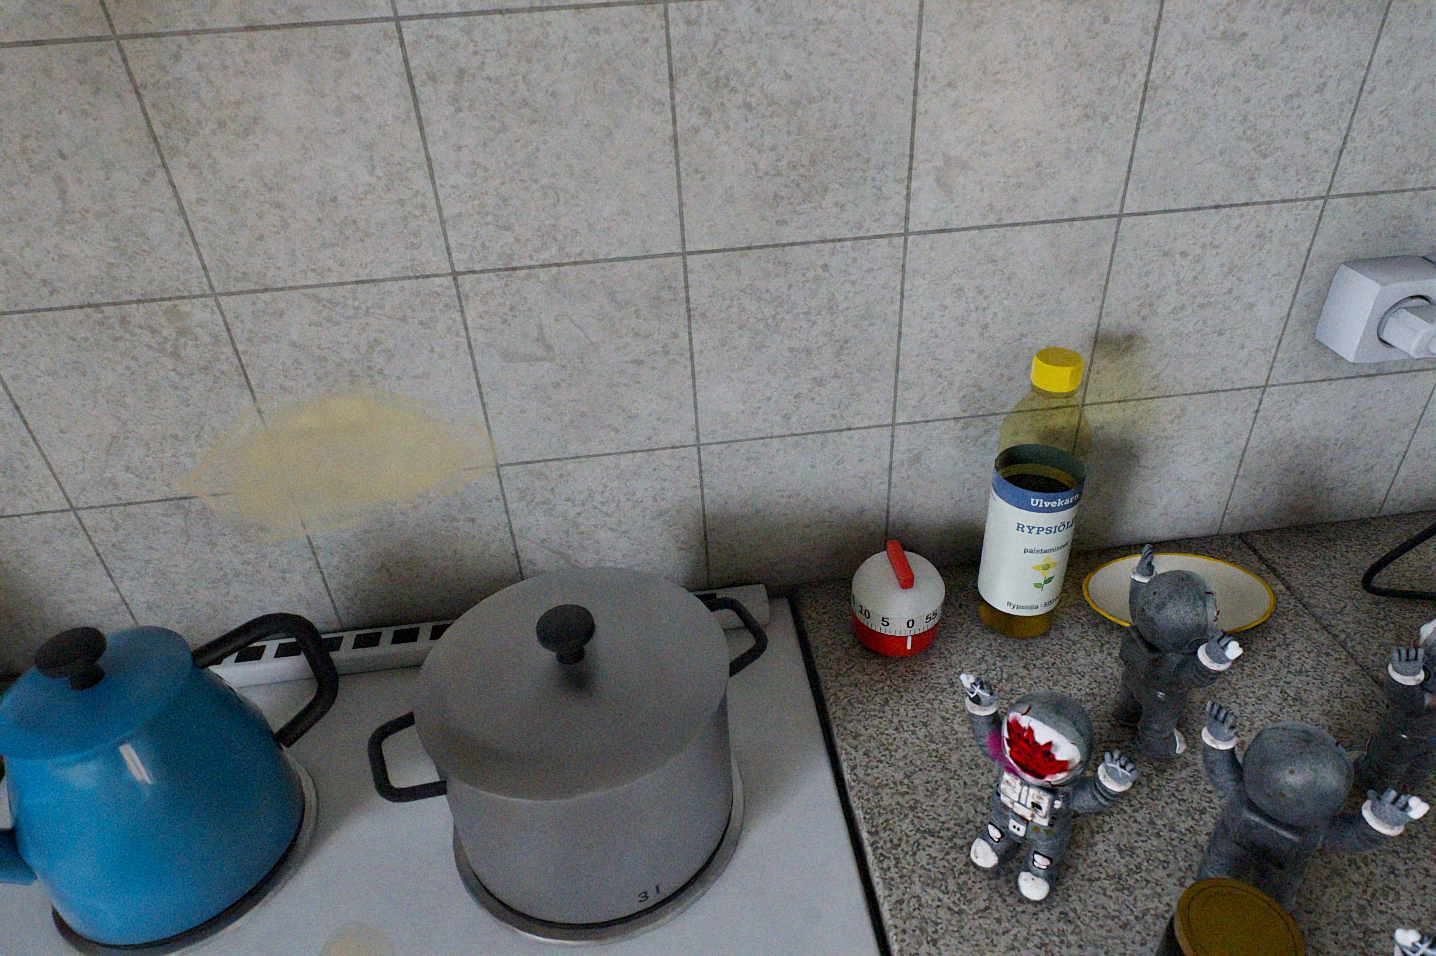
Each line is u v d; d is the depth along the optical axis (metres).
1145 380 0.710
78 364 0.601
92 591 0.701
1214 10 0.564
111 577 0.696
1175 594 0.558
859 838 0.600
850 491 0.736
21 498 0.650
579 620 0.528
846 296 0.640
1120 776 0.472
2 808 0.642
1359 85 0.601
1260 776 0.469
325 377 0.627
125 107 0.521
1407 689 0.528
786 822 0.605
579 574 0.612
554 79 0.540
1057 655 0.705
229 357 0.611
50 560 0.681
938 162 0.595
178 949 0.548
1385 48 0.589
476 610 0.590
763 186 0.590
